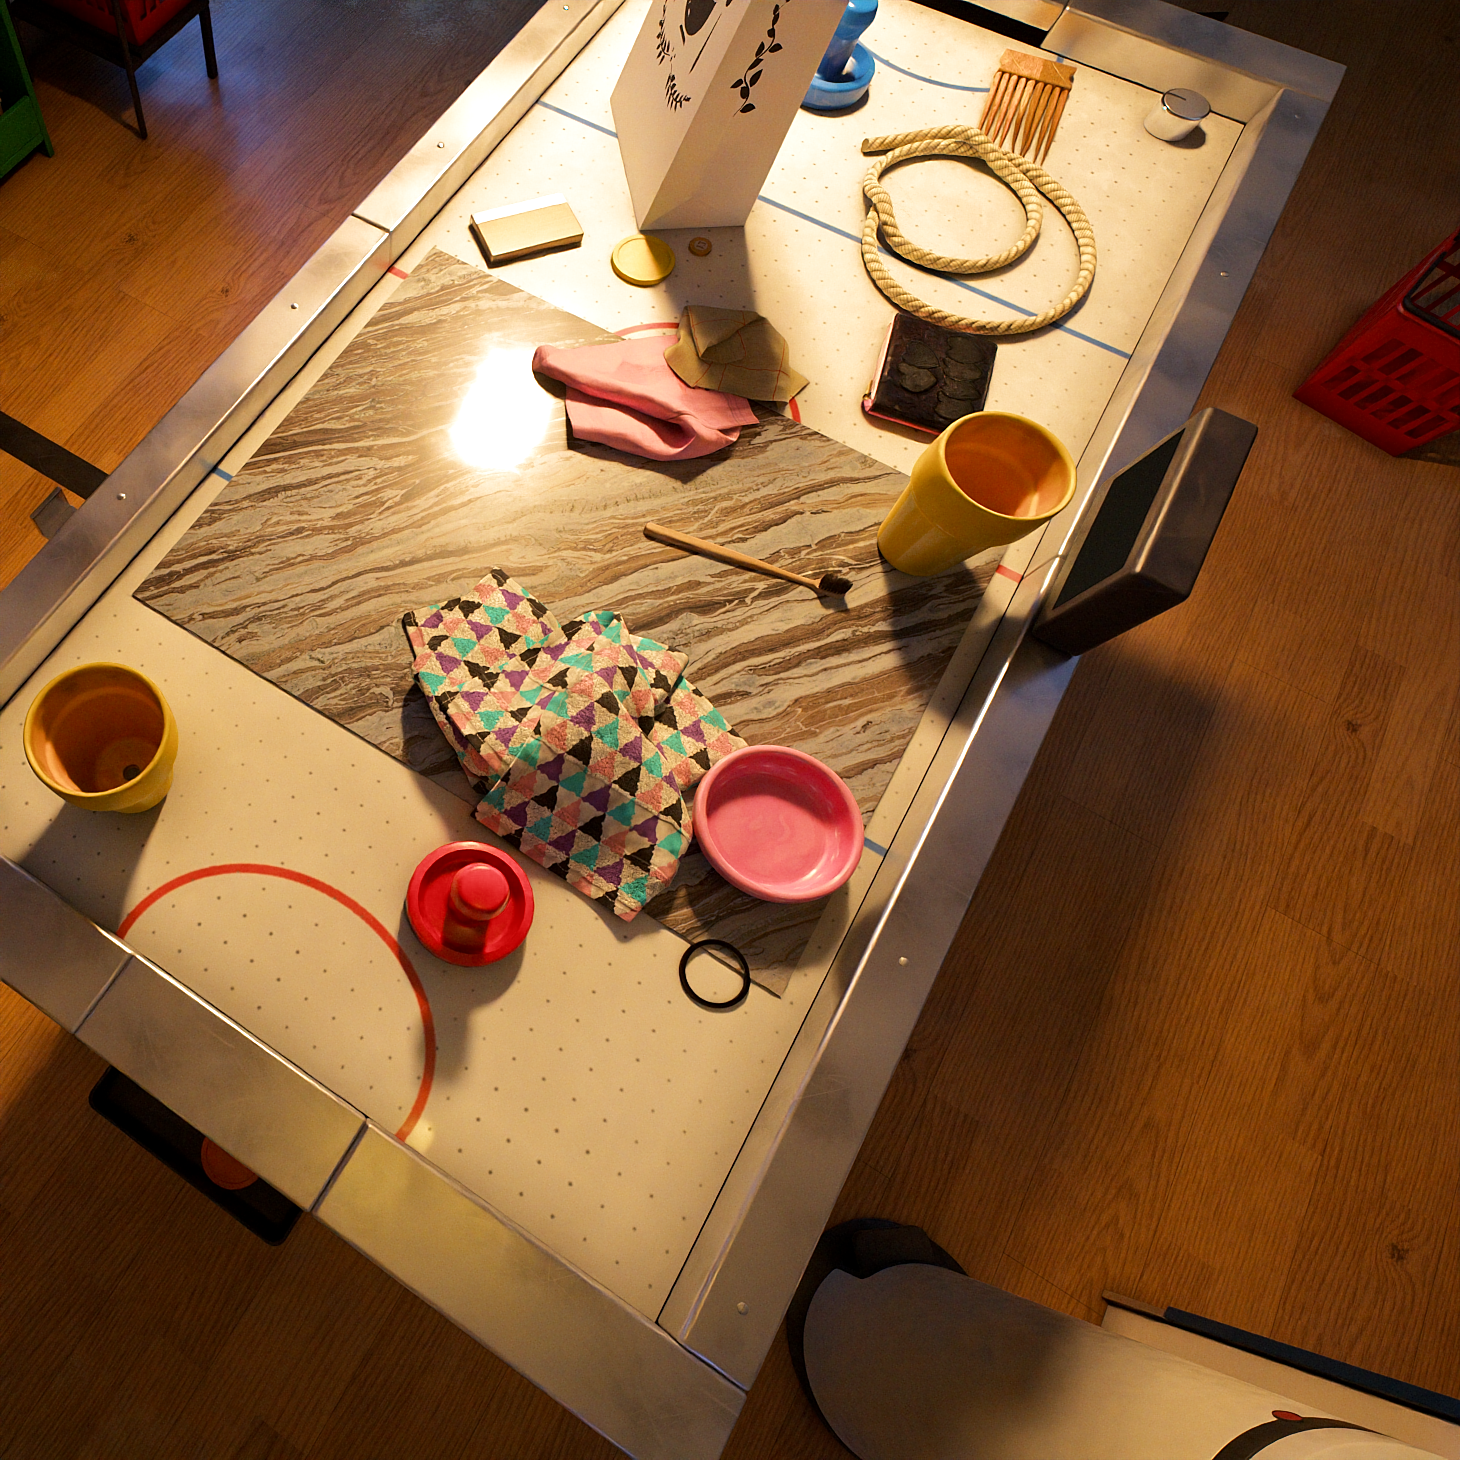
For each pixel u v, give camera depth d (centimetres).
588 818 55.9
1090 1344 81.7
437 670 59.1
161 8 175.6
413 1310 116.3
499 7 204.4
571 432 69.5
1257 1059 125.8
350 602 64.5
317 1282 117.5
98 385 168.4
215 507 67.4
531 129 81.2
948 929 52.9
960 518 56.7
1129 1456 69.3
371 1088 53.5
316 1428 112.0
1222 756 141.1
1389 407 163.3
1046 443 57.5
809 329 73.0
